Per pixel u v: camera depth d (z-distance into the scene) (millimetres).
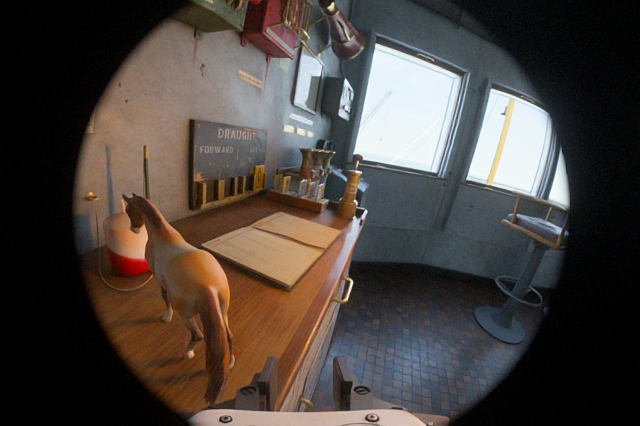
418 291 1953
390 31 1451
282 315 303
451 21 1490
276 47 613
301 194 808
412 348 1320
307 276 403
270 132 841
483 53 1622
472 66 1658
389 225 1928
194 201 555
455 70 1611
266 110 776
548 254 1907
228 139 615
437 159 1917
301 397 480
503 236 1961
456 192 1961
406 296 1855
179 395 172
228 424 67
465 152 1898
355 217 785
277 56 689
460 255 2172
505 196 1860
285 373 222
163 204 483
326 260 470
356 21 1386
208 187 590
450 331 1501
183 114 470
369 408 93
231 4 367
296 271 395
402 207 1892
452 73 1624
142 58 336
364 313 1580
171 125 450
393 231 2055
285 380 214
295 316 306
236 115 639
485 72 1669
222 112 583
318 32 974
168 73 402
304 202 774
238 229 519
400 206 1884
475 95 1745
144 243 313
